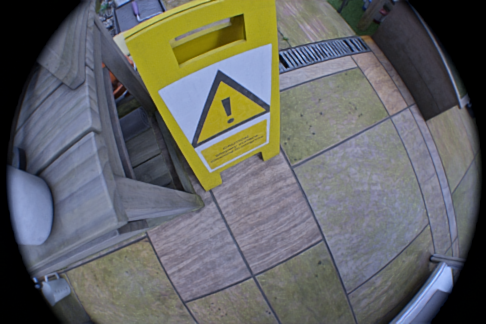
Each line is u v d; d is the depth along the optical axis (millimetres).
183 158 776
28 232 96
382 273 729
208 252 732
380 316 696
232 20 278
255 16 243
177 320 684
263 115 501
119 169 228
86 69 160
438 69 586
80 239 136
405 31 648
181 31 218
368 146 805
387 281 724
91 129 155
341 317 700
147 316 679
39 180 123
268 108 484
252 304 707
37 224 106
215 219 749
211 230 743
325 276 726
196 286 711
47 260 132
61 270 680
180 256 726
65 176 143
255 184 770
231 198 761
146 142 658
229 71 326
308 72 844
